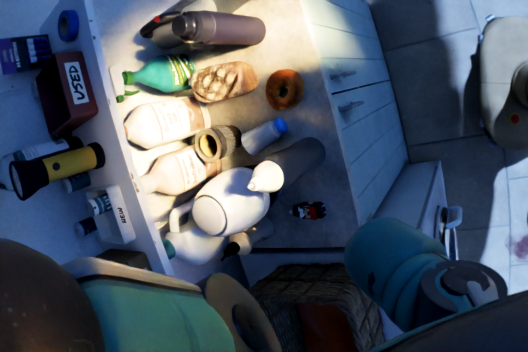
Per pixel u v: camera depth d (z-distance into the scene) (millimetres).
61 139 617
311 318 889
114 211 585
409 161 1484
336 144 748
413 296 74
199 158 882
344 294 686
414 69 1351
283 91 784
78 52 550
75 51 548
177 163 820
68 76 529
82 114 546
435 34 1253
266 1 738
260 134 791
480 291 62
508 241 1285
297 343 986
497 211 1292
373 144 1000
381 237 95
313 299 675
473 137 1283
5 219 563
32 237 606
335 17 914
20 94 617
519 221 1236
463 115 1284
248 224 739
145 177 764
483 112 1027
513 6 1021
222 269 1033
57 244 650
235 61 753
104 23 812
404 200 1056
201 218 708
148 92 914
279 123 774
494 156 1247
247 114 861
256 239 856
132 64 878
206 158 840
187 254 804
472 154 1304
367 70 1083
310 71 732
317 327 893
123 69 848
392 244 90
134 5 899
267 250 1000
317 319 874
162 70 818
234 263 1100
